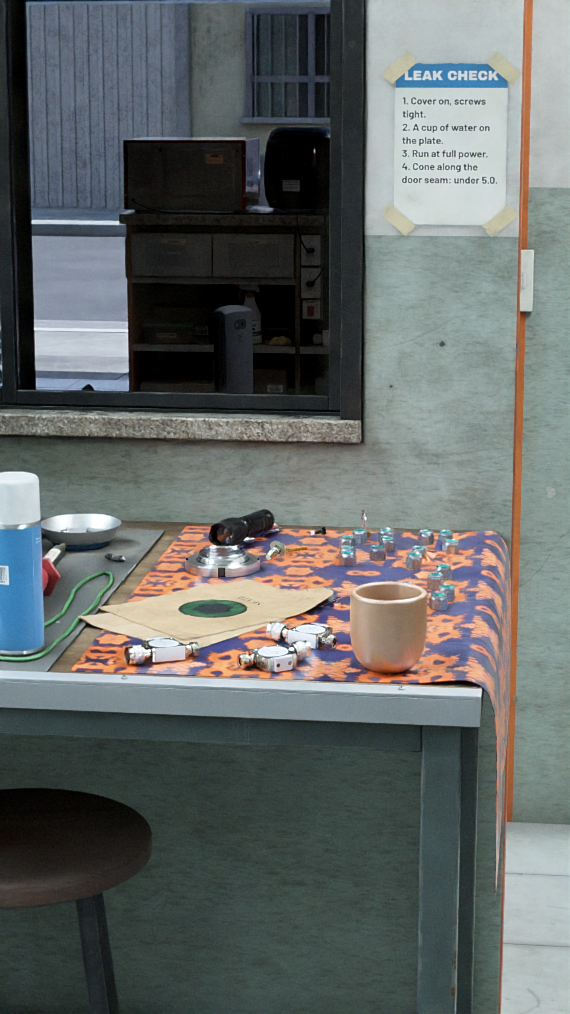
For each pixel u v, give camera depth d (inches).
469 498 105.15
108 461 107.26
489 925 110.26
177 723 79.93
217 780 110.45
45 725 80.68
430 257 102.65
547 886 146.63
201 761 110.33
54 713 80.52
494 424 104.12
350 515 106.18
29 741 111.40
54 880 85.86
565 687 156.39
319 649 83.35
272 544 99.24
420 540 101.84
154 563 98.24
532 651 156.10
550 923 140.17
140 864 89.27
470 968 108.21
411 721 77.15
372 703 77.20
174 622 87.13
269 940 112.16
